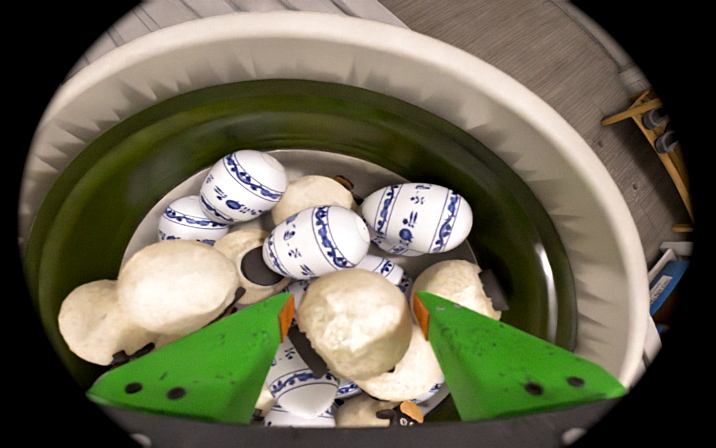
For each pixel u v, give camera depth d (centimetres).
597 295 12.4
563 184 11.6
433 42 10.3
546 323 15.3
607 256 11.4
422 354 15.8
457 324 10.1
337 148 18.8
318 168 23.2
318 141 18.3
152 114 13.2
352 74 12.3
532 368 7.1
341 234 14.1
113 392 5.9
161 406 5.7
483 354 8.0
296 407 13.9
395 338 11.7
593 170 10.4
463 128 13.4
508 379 6.7
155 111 13.2
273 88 13.7
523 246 15.7
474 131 13.1
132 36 23.0
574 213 12.1
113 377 6.5
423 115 13.8
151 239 21.0
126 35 22.9
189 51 10.1
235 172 16.1
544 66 100.1
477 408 6.5
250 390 7.7
